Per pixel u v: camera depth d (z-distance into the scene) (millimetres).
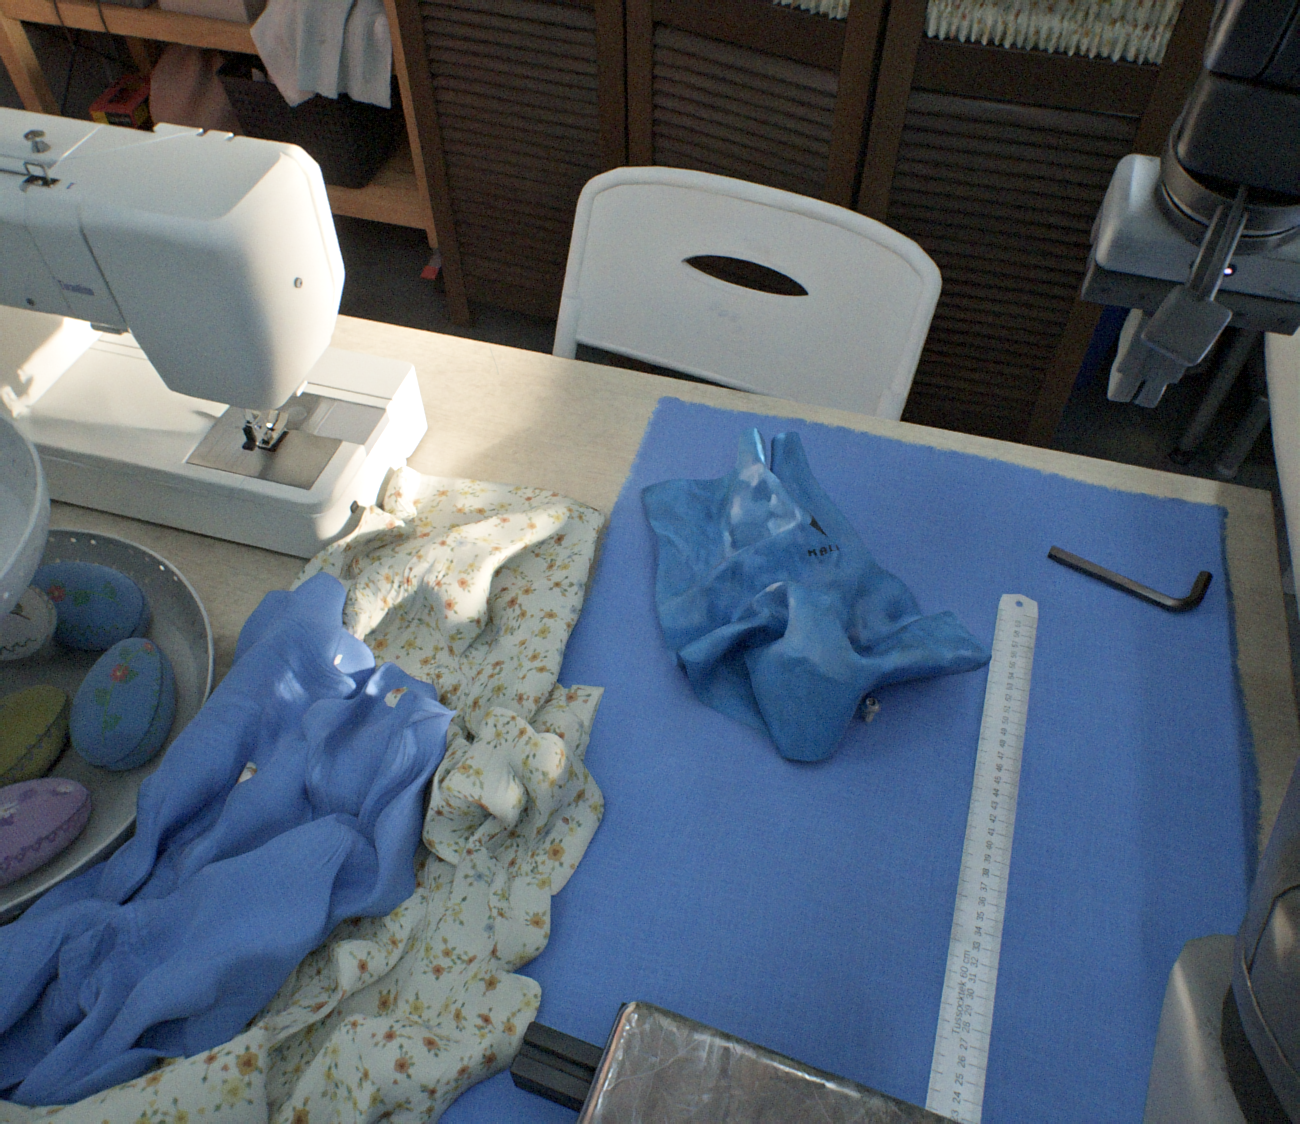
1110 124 1438
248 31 1967
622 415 961
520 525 826
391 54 1919
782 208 1123
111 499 855
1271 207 423
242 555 853
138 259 653
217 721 674
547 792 658
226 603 822
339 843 630
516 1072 578
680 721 756
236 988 592
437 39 1750
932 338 1771
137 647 728
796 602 736
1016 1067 611
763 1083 349
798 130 1582
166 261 648
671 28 1595
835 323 1138
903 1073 608
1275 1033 124
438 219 2022
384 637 793
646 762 735
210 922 599
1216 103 407
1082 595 831
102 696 694
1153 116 1406
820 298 1137
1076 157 1480
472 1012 611
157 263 651
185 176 662
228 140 694
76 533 814
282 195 665
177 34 2013
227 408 850
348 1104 571
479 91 1791
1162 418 2049
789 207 1118
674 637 788
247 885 617
